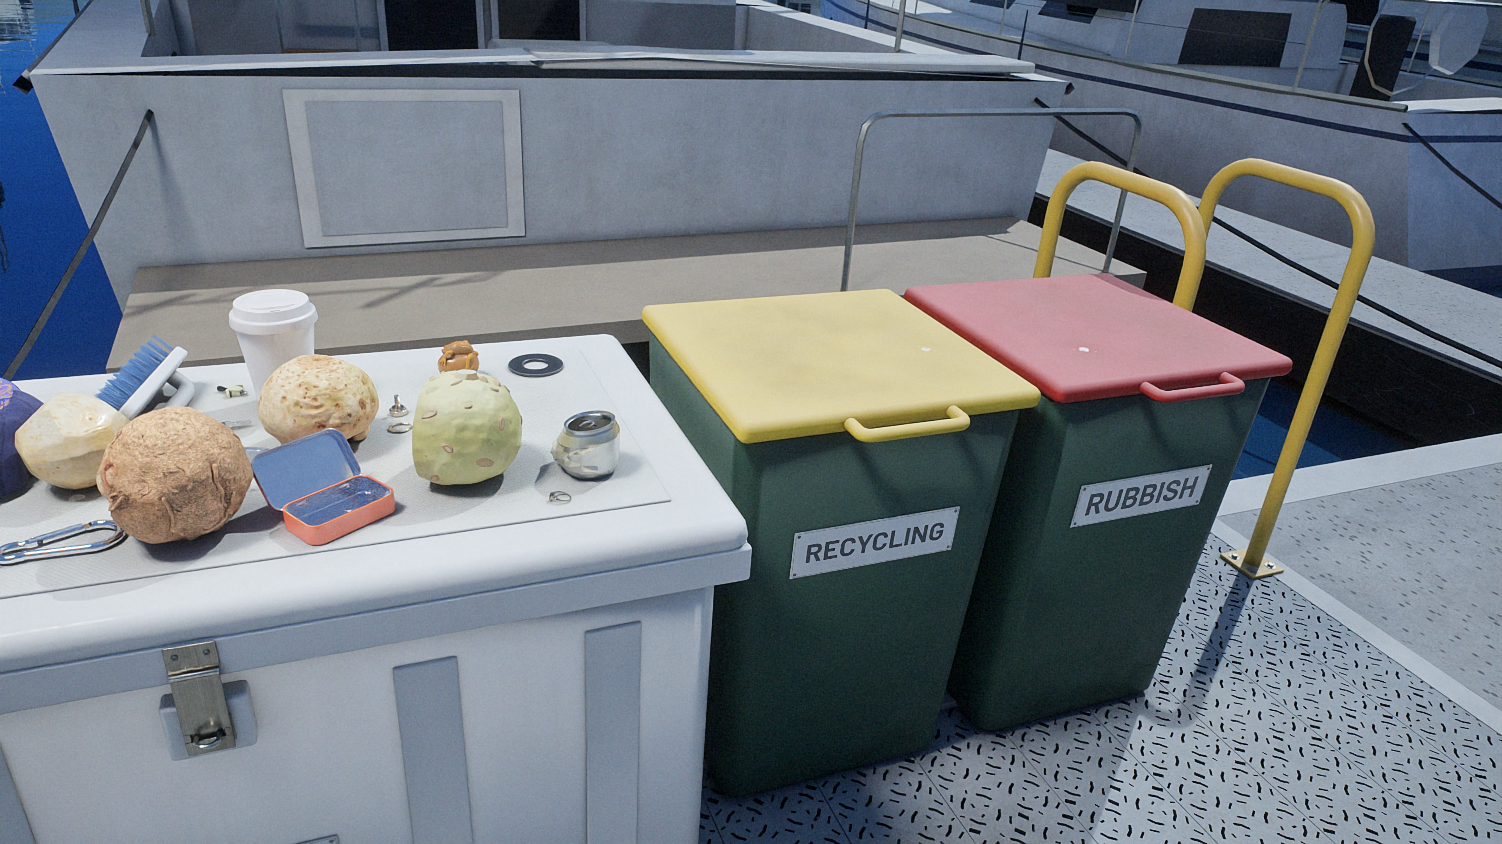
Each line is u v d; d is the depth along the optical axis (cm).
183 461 84.7
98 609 80.9
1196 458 143.7
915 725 149.0
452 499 99.1
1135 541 147.6
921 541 130.0
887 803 144.7
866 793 146.2
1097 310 153.6
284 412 99.3
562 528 96.2
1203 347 141.7
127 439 84.5
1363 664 181.3
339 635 87.7
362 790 98.9
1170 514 147.7
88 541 88.7
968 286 160.2
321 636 87.0
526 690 101.0
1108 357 135.7
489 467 98.7
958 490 128.5
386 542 92.0
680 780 115.5
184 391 112.9
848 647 135.0
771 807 142.7
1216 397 138.8
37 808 86.6
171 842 93.3
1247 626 189.5
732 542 99.7
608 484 103.7
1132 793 149.5
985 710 155.9
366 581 87.3
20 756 83.9
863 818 141.9
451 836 105.4
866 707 142.7
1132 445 137.0
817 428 113.4
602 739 107.3
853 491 121.7
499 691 99.8
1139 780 152.0
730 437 115.5
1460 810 150.8
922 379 124.6
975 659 155.2
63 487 94.9
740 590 123.6
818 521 121.9
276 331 107.4
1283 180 190.2
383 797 100.3
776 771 142.0
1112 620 155.1
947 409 119.5
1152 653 163.8
